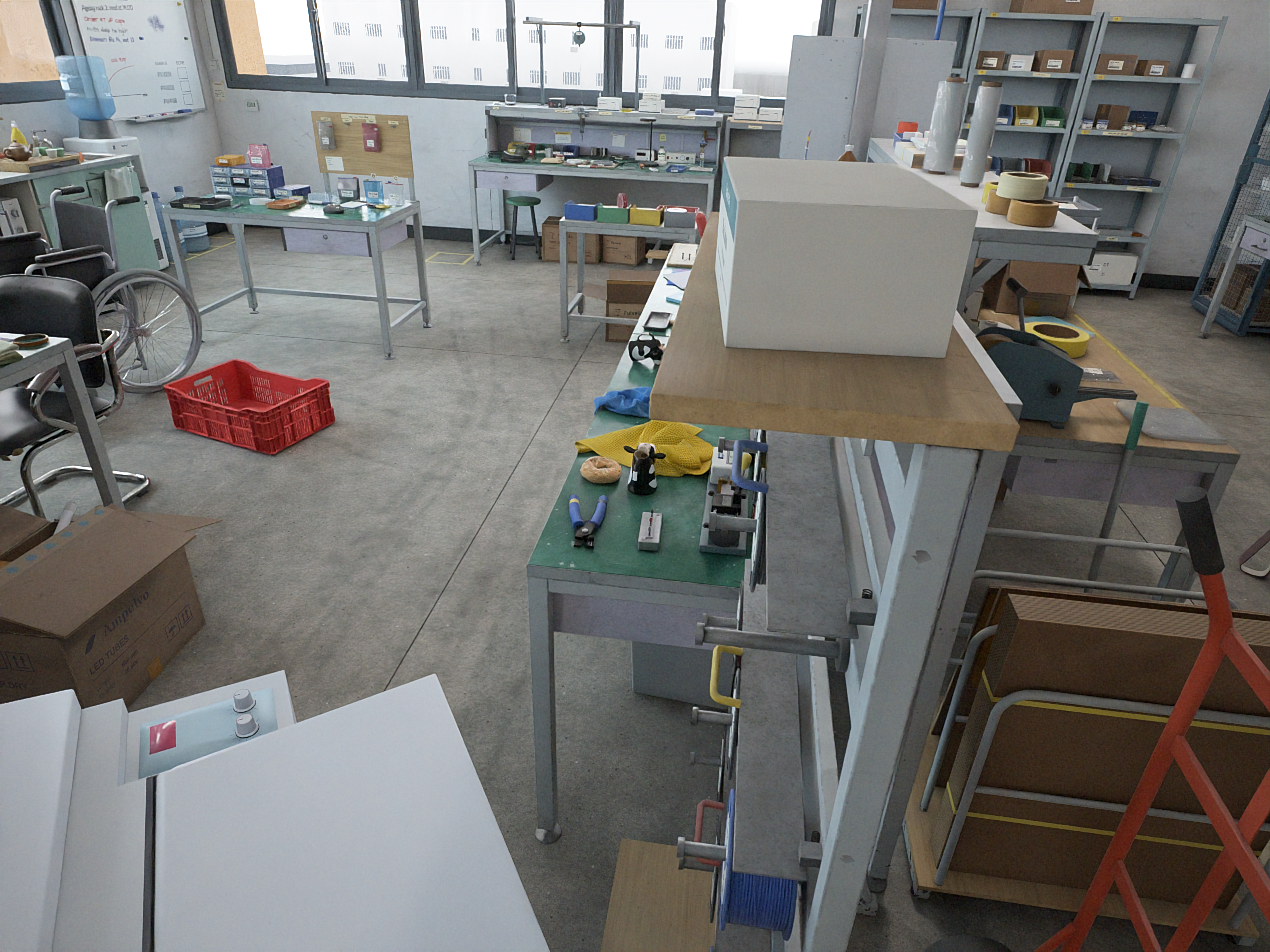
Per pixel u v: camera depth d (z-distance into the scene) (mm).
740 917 872
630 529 1603
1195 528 961
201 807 883
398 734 964
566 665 2373
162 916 778
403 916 770
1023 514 3240
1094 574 2095
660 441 1866
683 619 1548
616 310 4797
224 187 4603
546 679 1615
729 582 1458
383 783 904
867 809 692
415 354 4589
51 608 1903
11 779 867
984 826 1677
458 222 7016
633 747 2108
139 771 960
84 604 1932
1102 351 2604
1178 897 1698
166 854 835
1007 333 2104
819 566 749
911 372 587
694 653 2155
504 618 2553
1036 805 1629
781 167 721
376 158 4563
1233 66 5714
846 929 773
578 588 1496
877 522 772
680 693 2244
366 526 2995
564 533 1581
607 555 1520
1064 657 1449
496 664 2367
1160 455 1990
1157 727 1494
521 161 6048
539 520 3073
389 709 999
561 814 1920
